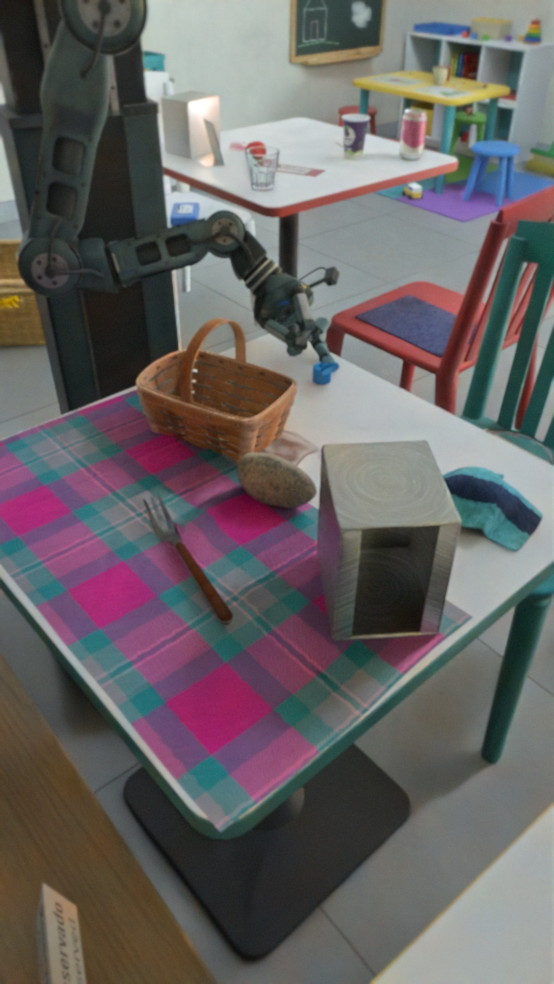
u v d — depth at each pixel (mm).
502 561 796
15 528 834
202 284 3226
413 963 492
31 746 939
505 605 754
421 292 2113
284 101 4593
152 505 867
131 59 1107
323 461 703
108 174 1177
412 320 1960
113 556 799
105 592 757
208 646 702
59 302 1255
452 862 1270
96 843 842
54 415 2386
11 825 858
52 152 977
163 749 615
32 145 1101
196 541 811
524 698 1535
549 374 1464
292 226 2216
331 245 3603
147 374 962
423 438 980
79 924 775
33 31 1027
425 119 2005
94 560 794
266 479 834
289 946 1166
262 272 1119
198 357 1014
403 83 4226
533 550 809
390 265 3403
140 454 948
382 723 1486
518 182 4414
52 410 2410
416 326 1931
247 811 574
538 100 4609
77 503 870
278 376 962
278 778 595
